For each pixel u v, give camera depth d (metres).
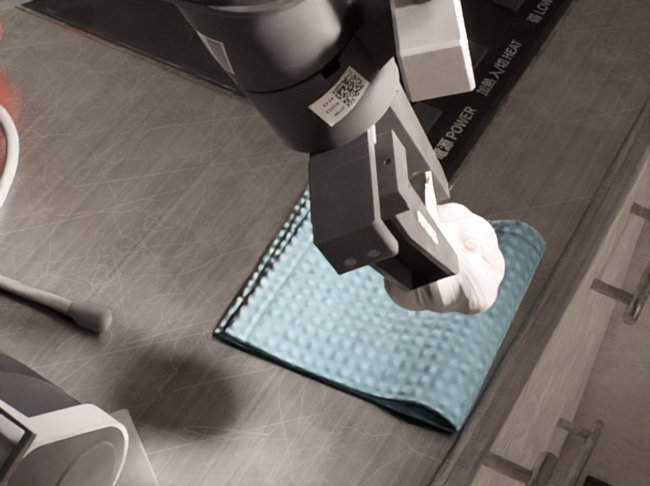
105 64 0.883
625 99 0.891
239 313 0.736
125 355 0.721
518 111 0.875
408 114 0.584
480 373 0.716
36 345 0.722
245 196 0.807
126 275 0.760
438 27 0.460
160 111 0.854
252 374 0.718
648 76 0.910
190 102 0.862
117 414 0.682
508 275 0.754
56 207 0.792
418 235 0.529
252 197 0.807
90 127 0.841
